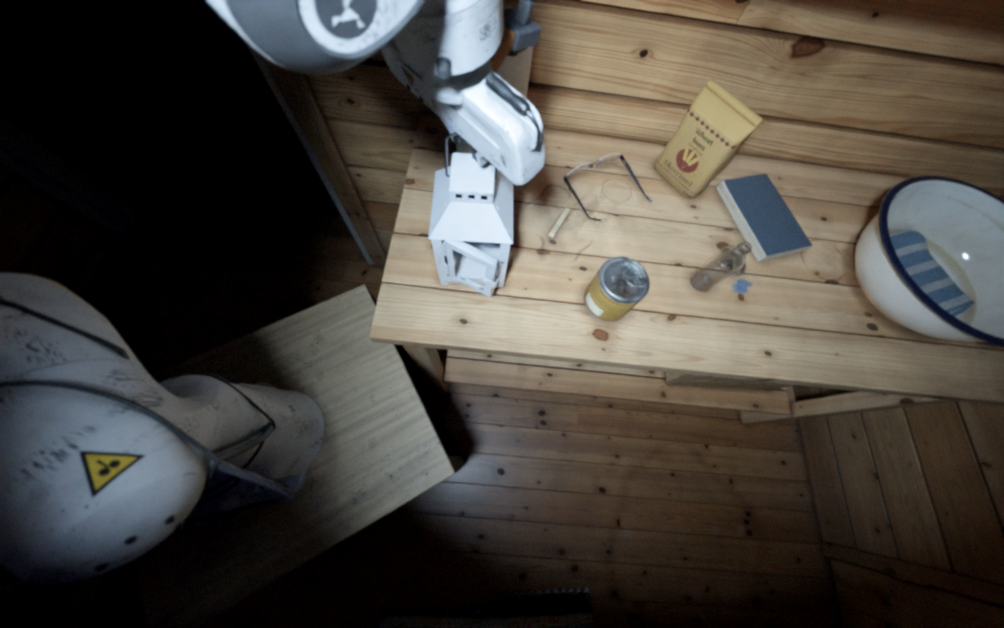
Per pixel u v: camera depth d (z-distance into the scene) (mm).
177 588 506
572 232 688
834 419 1201
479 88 312
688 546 1162
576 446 1242
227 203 1458
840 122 713
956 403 899
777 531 1201
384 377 633
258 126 1609
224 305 1310
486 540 1120
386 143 855
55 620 895
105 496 226
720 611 1106
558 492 1185
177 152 1524
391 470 582
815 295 685
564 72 666
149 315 1274
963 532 859
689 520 1189
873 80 635
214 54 1738
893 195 643
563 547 1131
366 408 612
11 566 213
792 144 768
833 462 1189
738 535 1186
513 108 294
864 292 693
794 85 654
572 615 1066
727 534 1184
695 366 613
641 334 625
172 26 1779
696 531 1180
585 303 631
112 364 277
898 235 716
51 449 224
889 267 612
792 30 575
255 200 1474
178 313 1286
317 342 644
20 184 1087
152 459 250
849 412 959
